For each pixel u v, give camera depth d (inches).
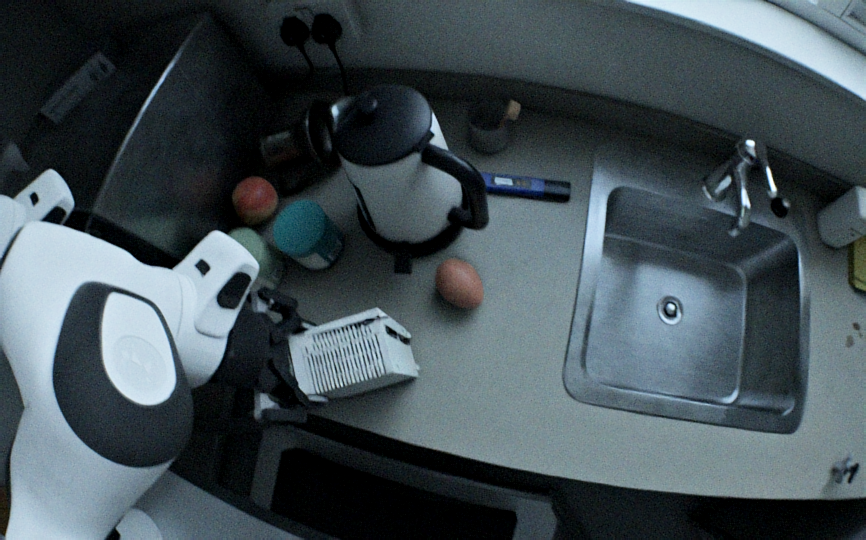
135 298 7.21
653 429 19.40
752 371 23.60
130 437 5.37
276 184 26.20
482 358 21.60
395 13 19.79
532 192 23.10
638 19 15.82
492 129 25.08
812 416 17.71
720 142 21.41
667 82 19.27
